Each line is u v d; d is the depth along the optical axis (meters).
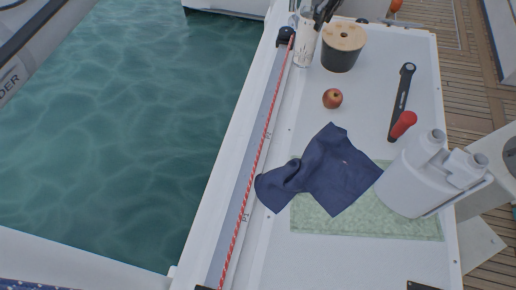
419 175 0.522
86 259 0.481
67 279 0.435
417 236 0.632
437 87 0.863
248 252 0.671
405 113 0.661
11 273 0.365
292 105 0.841
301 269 0.608
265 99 0.845
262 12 3.615
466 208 1.149
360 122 0.802
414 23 1.017
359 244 0.631
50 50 1.065
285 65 0.947
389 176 0.601
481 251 1.392
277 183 0.663
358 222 0.652
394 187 0.600
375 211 0.664
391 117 0.789
